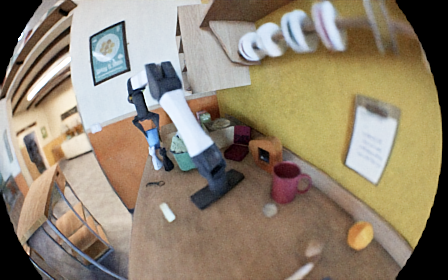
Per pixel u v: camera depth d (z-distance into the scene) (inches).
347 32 5.75
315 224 10.20
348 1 3.41
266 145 17.93
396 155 4.33
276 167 14.93
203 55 20.74
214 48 20.77
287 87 16.58
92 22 22.48
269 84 20.09
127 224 48.37
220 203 15.84
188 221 13.87
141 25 31.42
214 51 20.98
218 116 52.22
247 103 29.10
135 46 33.91
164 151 22.39
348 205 9.37
